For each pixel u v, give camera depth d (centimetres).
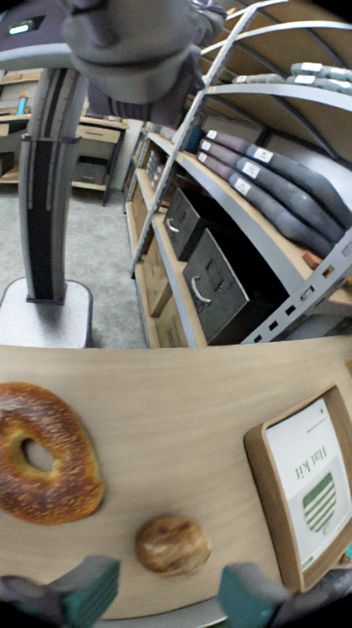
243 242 77.5
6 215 143.4
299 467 14.9
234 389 19.9
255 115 69.3
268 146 84.0
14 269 114.4
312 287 31.1
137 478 11.9
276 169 44.0
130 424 14.5
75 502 7.9
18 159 170.4
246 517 11.2
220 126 122.3
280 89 27.6
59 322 78.5
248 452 15.1
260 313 56.3
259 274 93.7
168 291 99.6
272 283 86.2
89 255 148.1
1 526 5.1
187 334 69.1
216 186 56.4
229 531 10.1
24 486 7.1
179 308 75.6
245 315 54.9
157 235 102.1
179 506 11.1
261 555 8.1
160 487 11.9
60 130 35.2
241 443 16.2
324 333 63.6
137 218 171.4
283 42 22.1
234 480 13.6
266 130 79.6
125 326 121.0
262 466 13.2
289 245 41.8
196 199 100.6
